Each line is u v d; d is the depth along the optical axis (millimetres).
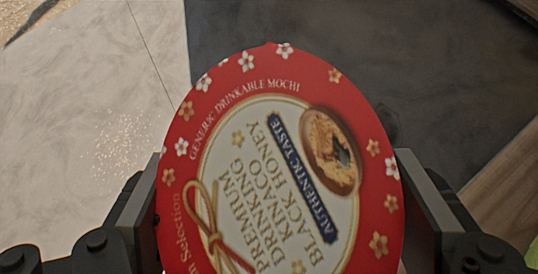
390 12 1823
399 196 101
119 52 2020
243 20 1985
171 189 108
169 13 2130
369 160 104
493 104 1444
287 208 103
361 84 1616
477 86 1503
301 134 108
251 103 112
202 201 106
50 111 1864
